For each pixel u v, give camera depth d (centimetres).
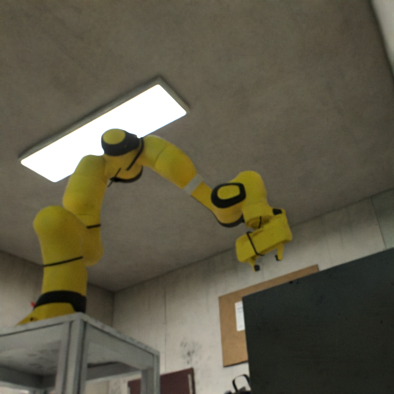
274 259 411.8
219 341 403.0
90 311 453.0
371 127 309.2
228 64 245.2
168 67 241.3
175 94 256.0
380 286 98.6
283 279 394.6
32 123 262.6
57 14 206.7
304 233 408.1
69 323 88.1
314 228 405.2
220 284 429.5
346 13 227.6
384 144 328.2
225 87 259.3
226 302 413.4
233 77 253.6
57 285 110.4
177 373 224.9
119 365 119.0
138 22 215.9
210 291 431.7
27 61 226.0
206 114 276.1
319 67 256.1
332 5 222.5
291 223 413.6
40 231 112.2
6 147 276.8
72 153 281.7
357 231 383.2
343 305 100.9
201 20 219.6
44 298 108.4
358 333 96.6
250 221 129.3
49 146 273.6
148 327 449.7
